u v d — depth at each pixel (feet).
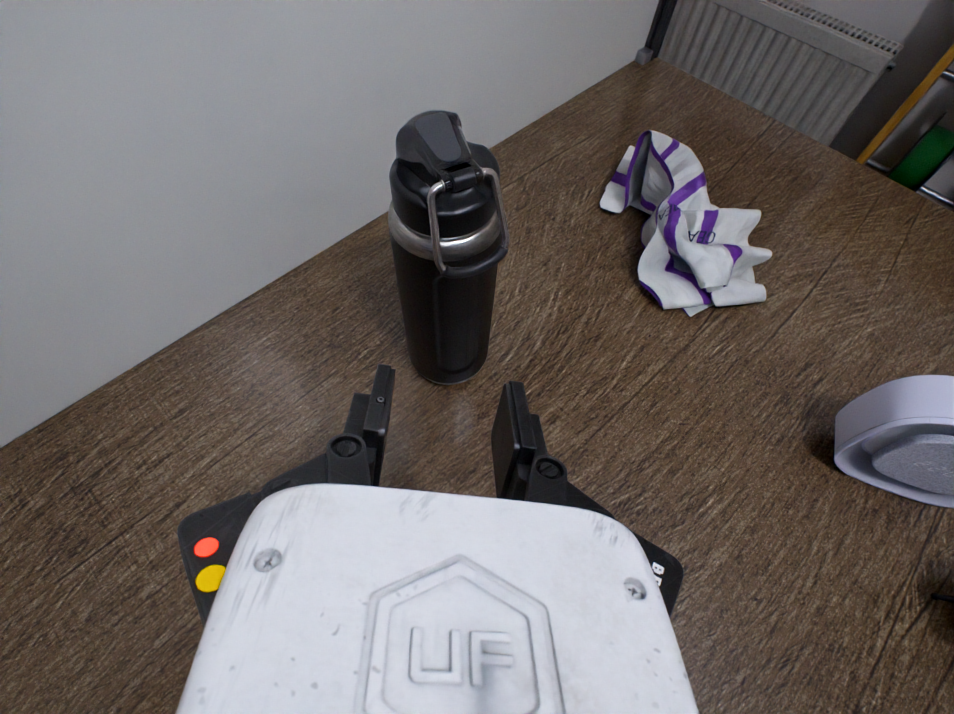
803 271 1.932
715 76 4.606
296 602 0.322
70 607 1.283
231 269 1.664
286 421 1.559
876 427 1.302
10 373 1.361
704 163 2.243
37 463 1.471
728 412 1.616
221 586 0.333
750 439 1.571
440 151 0.957
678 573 0.478
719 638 1.288
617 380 1.665
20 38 0.948
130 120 1.168
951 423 1.171
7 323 1.270
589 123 2.368
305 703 0.275
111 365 1.576
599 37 2.291
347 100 1.553
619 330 1.768
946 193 4.136
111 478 1.454
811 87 4.113
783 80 4.228
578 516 0.422
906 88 3.922
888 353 1.749
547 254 1.941
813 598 1.342
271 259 1.760
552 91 2.307
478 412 1.592
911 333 1.796
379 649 0.304
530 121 2.340
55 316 1.346
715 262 1.698
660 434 1.571
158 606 1.290
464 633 0.324
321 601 0.324
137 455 1.491
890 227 2.068
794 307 1.842
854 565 1.387
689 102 2.476
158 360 1.657
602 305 1.822
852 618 1.320
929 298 1.881
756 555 1.394
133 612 1.282
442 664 0.305
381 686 0.287
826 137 4.251
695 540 1.410
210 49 1.190
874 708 1.220
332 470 0.478
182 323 1.667
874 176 2.229
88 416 1.550
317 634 0.307
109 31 1.035
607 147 2.281
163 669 1.221
